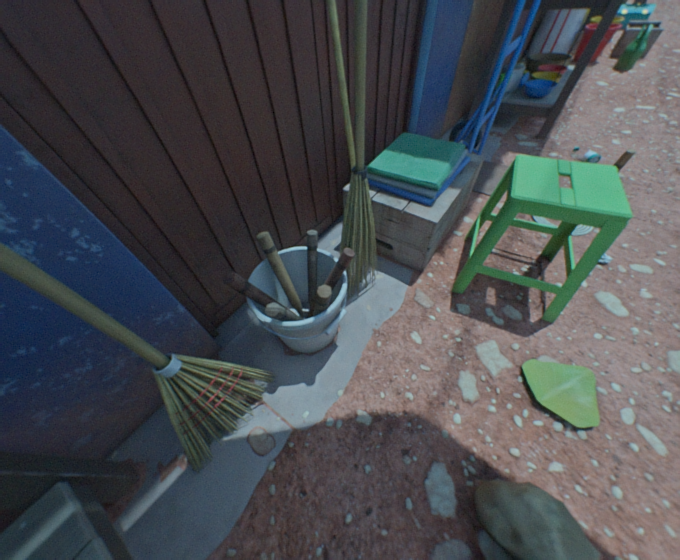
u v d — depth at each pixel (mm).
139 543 616
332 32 674
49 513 488
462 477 670
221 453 713
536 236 1230
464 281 980
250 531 617
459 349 882
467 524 618
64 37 423
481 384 813
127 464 694
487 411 764
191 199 674
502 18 1612
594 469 678
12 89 405
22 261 336
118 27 461
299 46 749
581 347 880
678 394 788
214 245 791
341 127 1051
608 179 758
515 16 997
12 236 413
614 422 740
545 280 1055
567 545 506
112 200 545
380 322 956
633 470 676
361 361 865
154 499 661
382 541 599
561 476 668
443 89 1584
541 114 1791
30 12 391
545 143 1832
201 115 608
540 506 544
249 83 674
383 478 669
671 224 1247
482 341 896
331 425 746
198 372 575
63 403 573
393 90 1257
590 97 2310
